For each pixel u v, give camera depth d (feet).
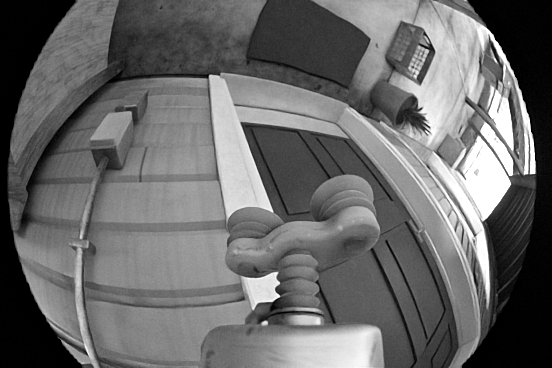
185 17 1.647
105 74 1.245
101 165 0.703
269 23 2.165
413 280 1.570
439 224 2.009
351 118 3.953
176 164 1.103
